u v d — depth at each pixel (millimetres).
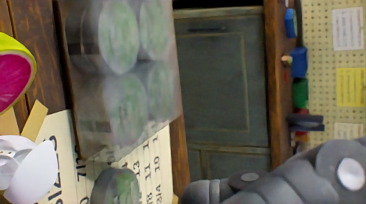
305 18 1715
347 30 1658
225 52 1506
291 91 1689
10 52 267
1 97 299
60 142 414
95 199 455
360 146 97
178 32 1561
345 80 1710
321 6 1675
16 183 289
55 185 408
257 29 1442
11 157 311
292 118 1571
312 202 87
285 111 1584
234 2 1817
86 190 452
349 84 1708
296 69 1662
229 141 1595
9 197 293
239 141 1578
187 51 1564
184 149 683
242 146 1584
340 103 1741
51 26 401
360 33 1642
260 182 91
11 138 329
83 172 447
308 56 1745
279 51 1473
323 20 1686
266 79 1478
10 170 312
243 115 1542
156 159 594
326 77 1739
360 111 1725
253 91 1506
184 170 684
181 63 1586
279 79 1480
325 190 89
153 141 586
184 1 1906
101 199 452
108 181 461
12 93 305
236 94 1531
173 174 647
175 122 651
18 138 331
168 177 630
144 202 565
